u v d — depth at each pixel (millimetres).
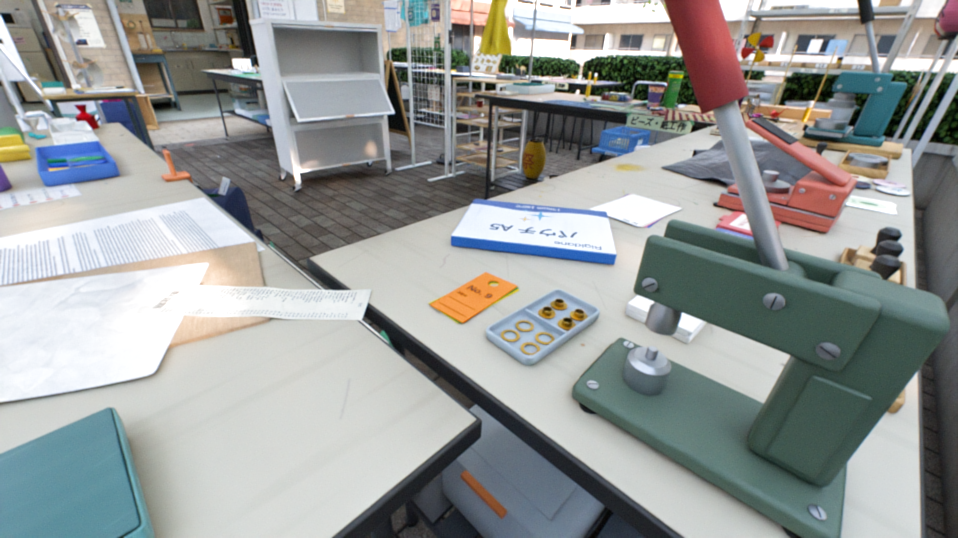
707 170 933
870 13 1142
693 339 398
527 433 306
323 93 2716
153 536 216
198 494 250
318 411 310
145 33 5860
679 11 210
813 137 1286
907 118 2605
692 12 206
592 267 527
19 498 217
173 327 390
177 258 515
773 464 255
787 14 2676
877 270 438
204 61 8254
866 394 206
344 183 3125
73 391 321
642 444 289
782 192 695
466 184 3168
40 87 6787
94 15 4555
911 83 2742
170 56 7842
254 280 472
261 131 4938
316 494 252
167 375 339
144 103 5030
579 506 651
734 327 234
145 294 440
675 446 268
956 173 2361
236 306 424
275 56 2499
